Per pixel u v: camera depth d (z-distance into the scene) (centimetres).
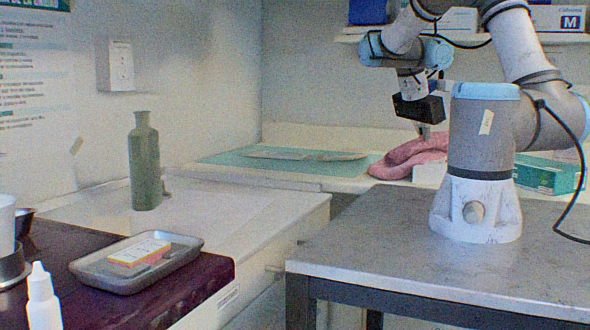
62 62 87.3
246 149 146.1
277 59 157.9
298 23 152.5
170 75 117.3
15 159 80.1
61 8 85.8
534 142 62.6
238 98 148.5
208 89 133.0
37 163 84.4
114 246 49.5
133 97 106.1
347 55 147.9
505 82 69.1
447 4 71.6
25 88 80.6
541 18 110.9
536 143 63.0
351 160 129.3
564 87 65.1
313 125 153.3
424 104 101.5
